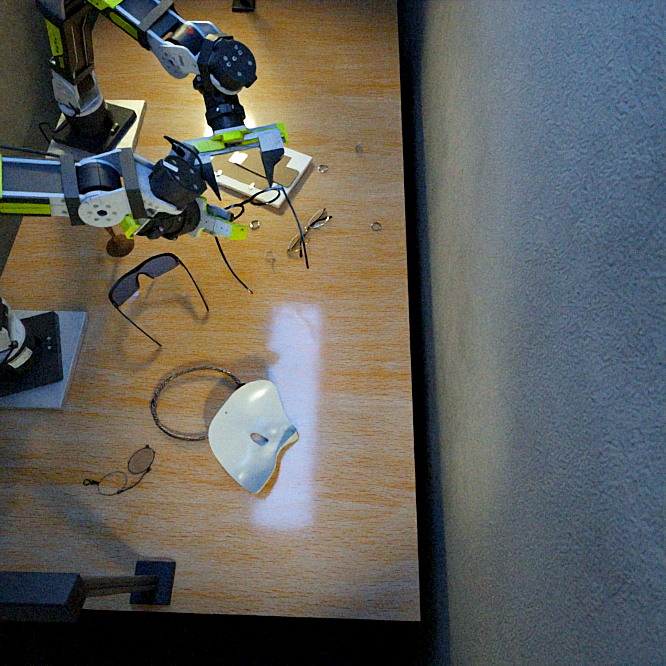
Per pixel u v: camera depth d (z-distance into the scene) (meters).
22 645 1.347
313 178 1.130
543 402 0.452
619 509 0.322
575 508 0.383
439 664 0.881
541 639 0.440
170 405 0.904
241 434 0.871
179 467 0.856
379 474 0.847
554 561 0.418
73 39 0.914
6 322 0.814
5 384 0.892
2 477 0.853
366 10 1.389
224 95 0.798
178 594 0.773
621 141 0.334
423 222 1.246
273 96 1.246
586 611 0.361
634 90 0.320
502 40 0.615
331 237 1.059
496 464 0.586
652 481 0.289
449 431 0.857
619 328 0.329
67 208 0.616
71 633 1.375
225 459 0.845
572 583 0.385
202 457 0.863
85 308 0.993
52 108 1.407
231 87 0.784
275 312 0.984
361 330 0.964
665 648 0.273
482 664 0.618
